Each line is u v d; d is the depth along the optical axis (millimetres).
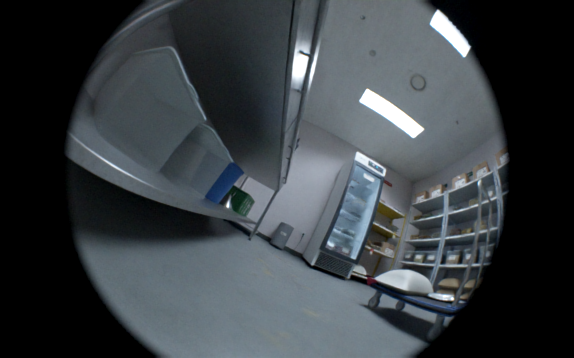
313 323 349
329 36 1416
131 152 232
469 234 669
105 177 88
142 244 263
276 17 219
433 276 938
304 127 3229
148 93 440
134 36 170
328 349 196
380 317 469
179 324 122
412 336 184
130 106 374
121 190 379
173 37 358
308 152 3000
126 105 349
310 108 2899
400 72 1306
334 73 1946
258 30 267
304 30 270
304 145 3054
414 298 380
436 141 1692
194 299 229
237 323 226
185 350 69
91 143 62
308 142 3089
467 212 874
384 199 2747
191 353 70
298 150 3000
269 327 260
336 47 1529
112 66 167
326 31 1361
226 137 1050
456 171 1527
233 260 685
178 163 906
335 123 2910
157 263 252
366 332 301
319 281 1094
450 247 1099
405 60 1110
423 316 391
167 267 272
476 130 853
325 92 2371
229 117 765
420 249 1779
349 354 165
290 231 2193
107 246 126
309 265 1845
